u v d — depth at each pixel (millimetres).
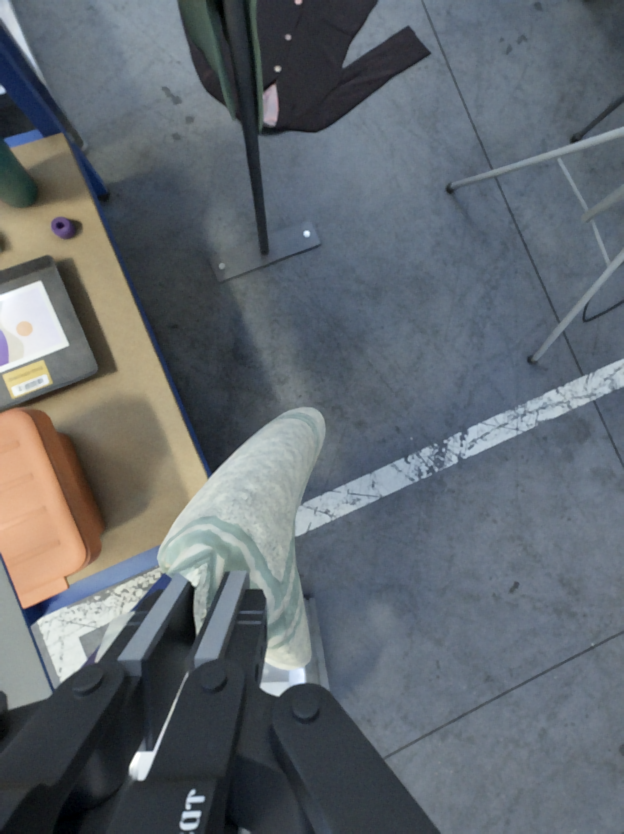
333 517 1030
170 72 1062
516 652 1051
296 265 1061
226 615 92
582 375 1116
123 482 780
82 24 1049
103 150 1035
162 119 1053
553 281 1123
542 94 1153
